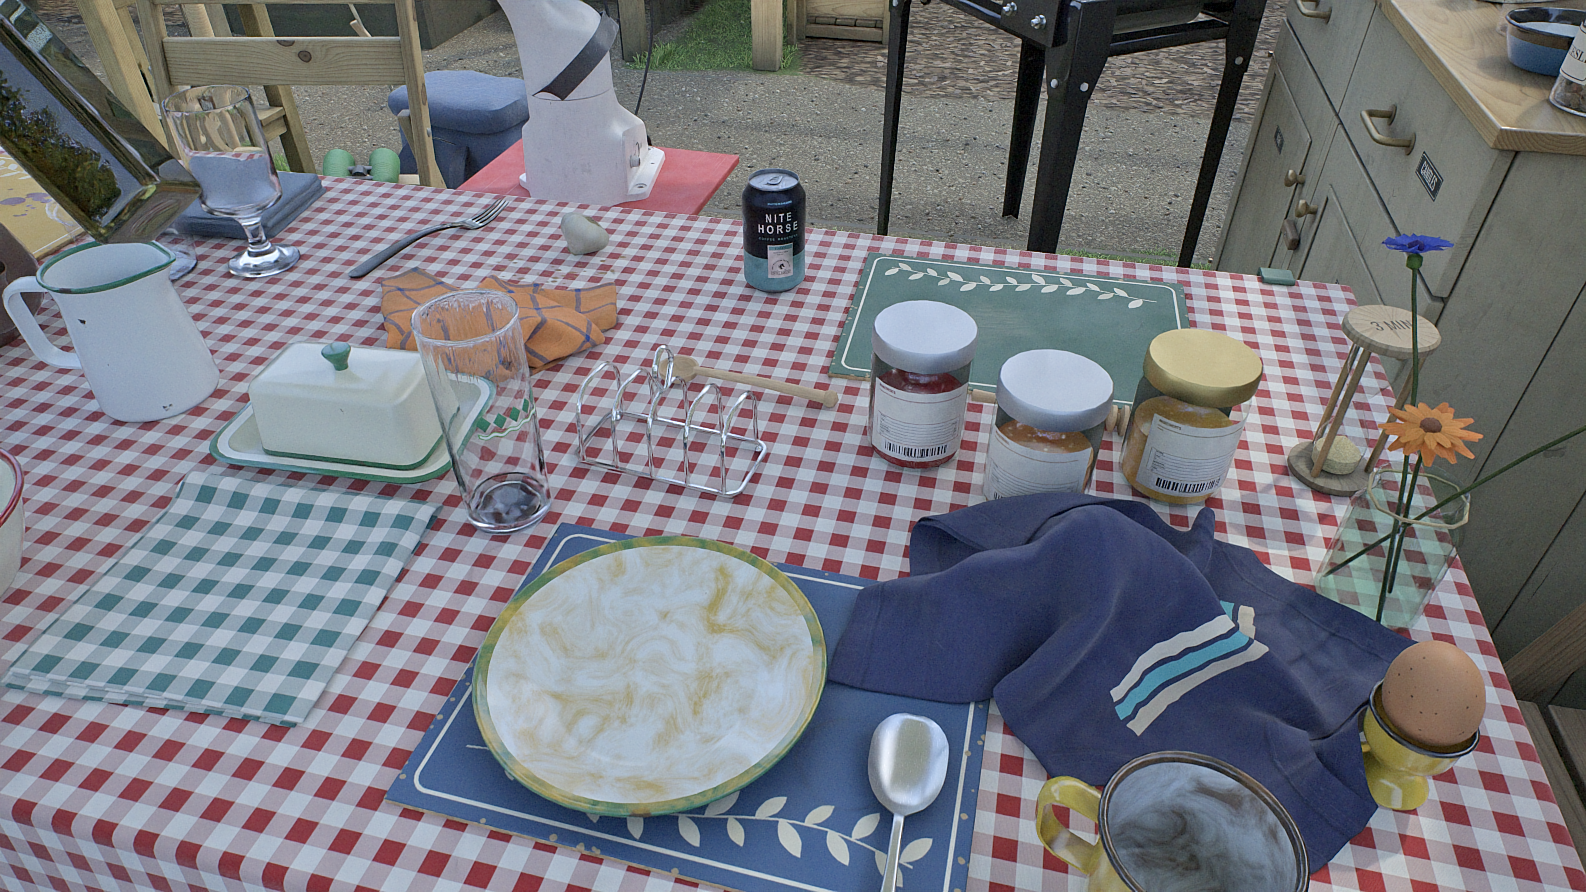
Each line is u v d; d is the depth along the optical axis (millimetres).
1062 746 537
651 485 722
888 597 598
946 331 686
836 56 3855
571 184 1295
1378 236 1253
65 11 4368
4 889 570
